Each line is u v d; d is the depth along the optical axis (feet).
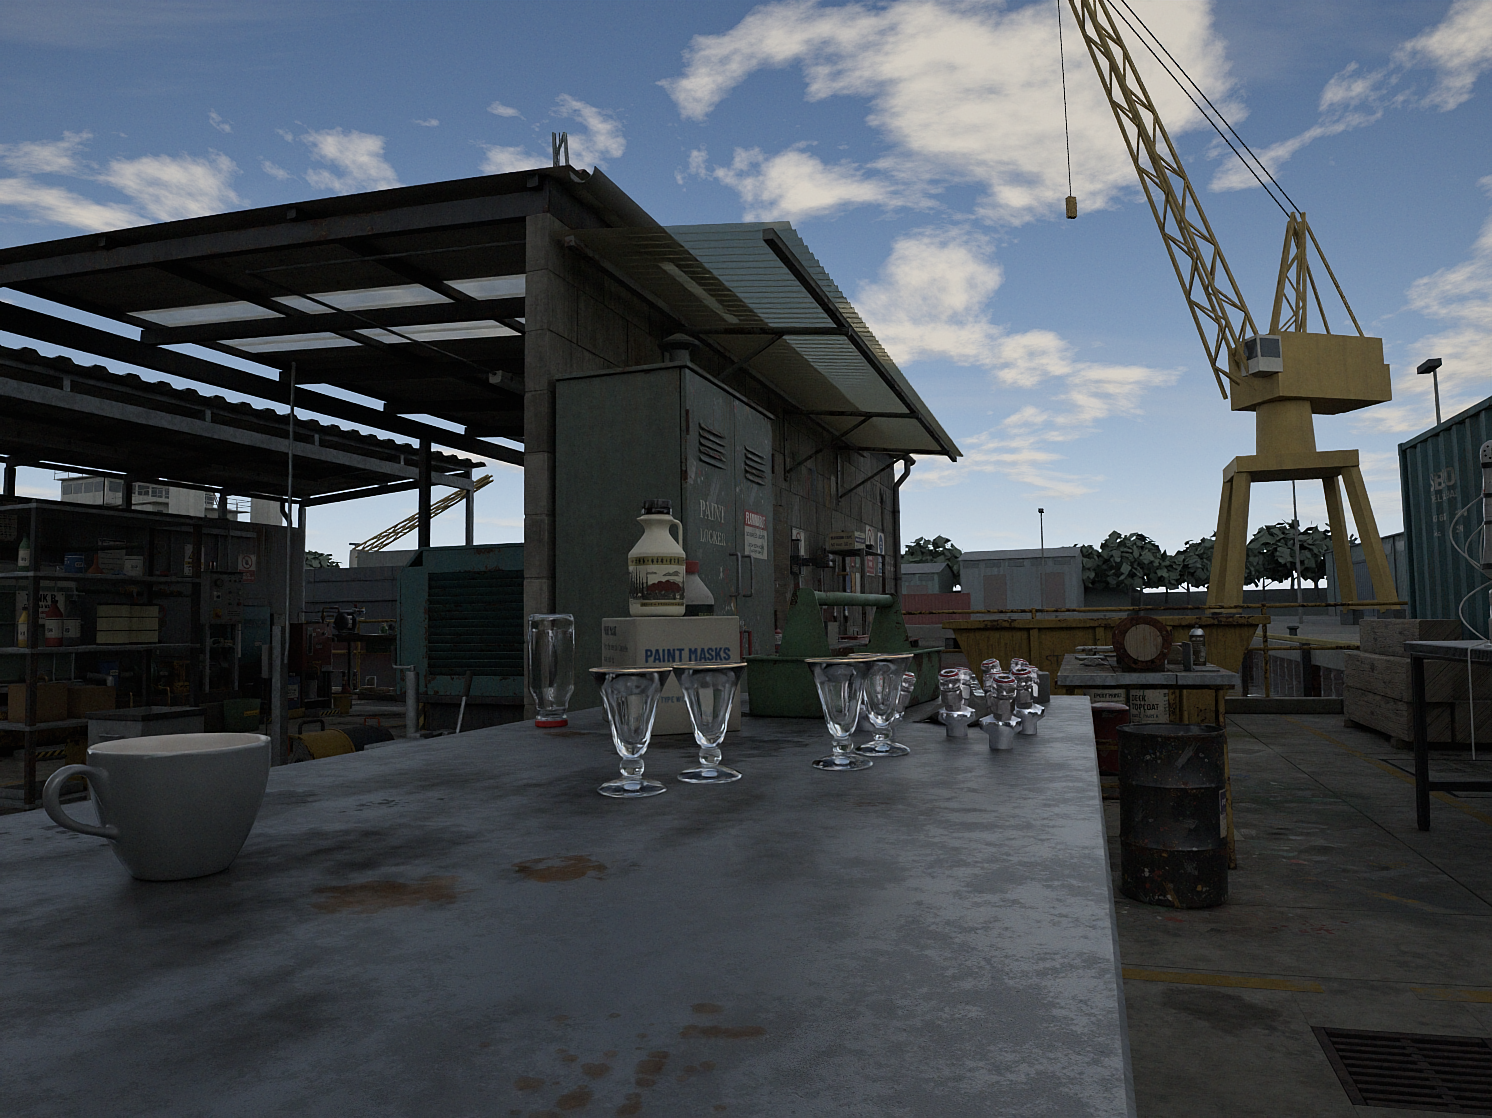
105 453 25.882
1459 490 22.935
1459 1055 6.637
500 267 15.611
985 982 1.226
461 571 15.867
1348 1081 6.365
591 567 11.346
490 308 16.551
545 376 11.642
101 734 14.119
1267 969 8.518
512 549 15.568
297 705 33.503
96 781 1.665
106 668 26.201
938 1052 1.027
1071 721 4.228
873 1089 0.948
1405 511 26.762
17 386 20.121
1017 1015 1.119
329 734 18.263
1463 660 11.880
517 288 16.491
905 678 3.709
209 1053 1.026
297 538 38.218
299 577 38.243
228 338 18.659
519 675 15.466
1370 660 23.743
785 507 20.955
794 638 4.592
